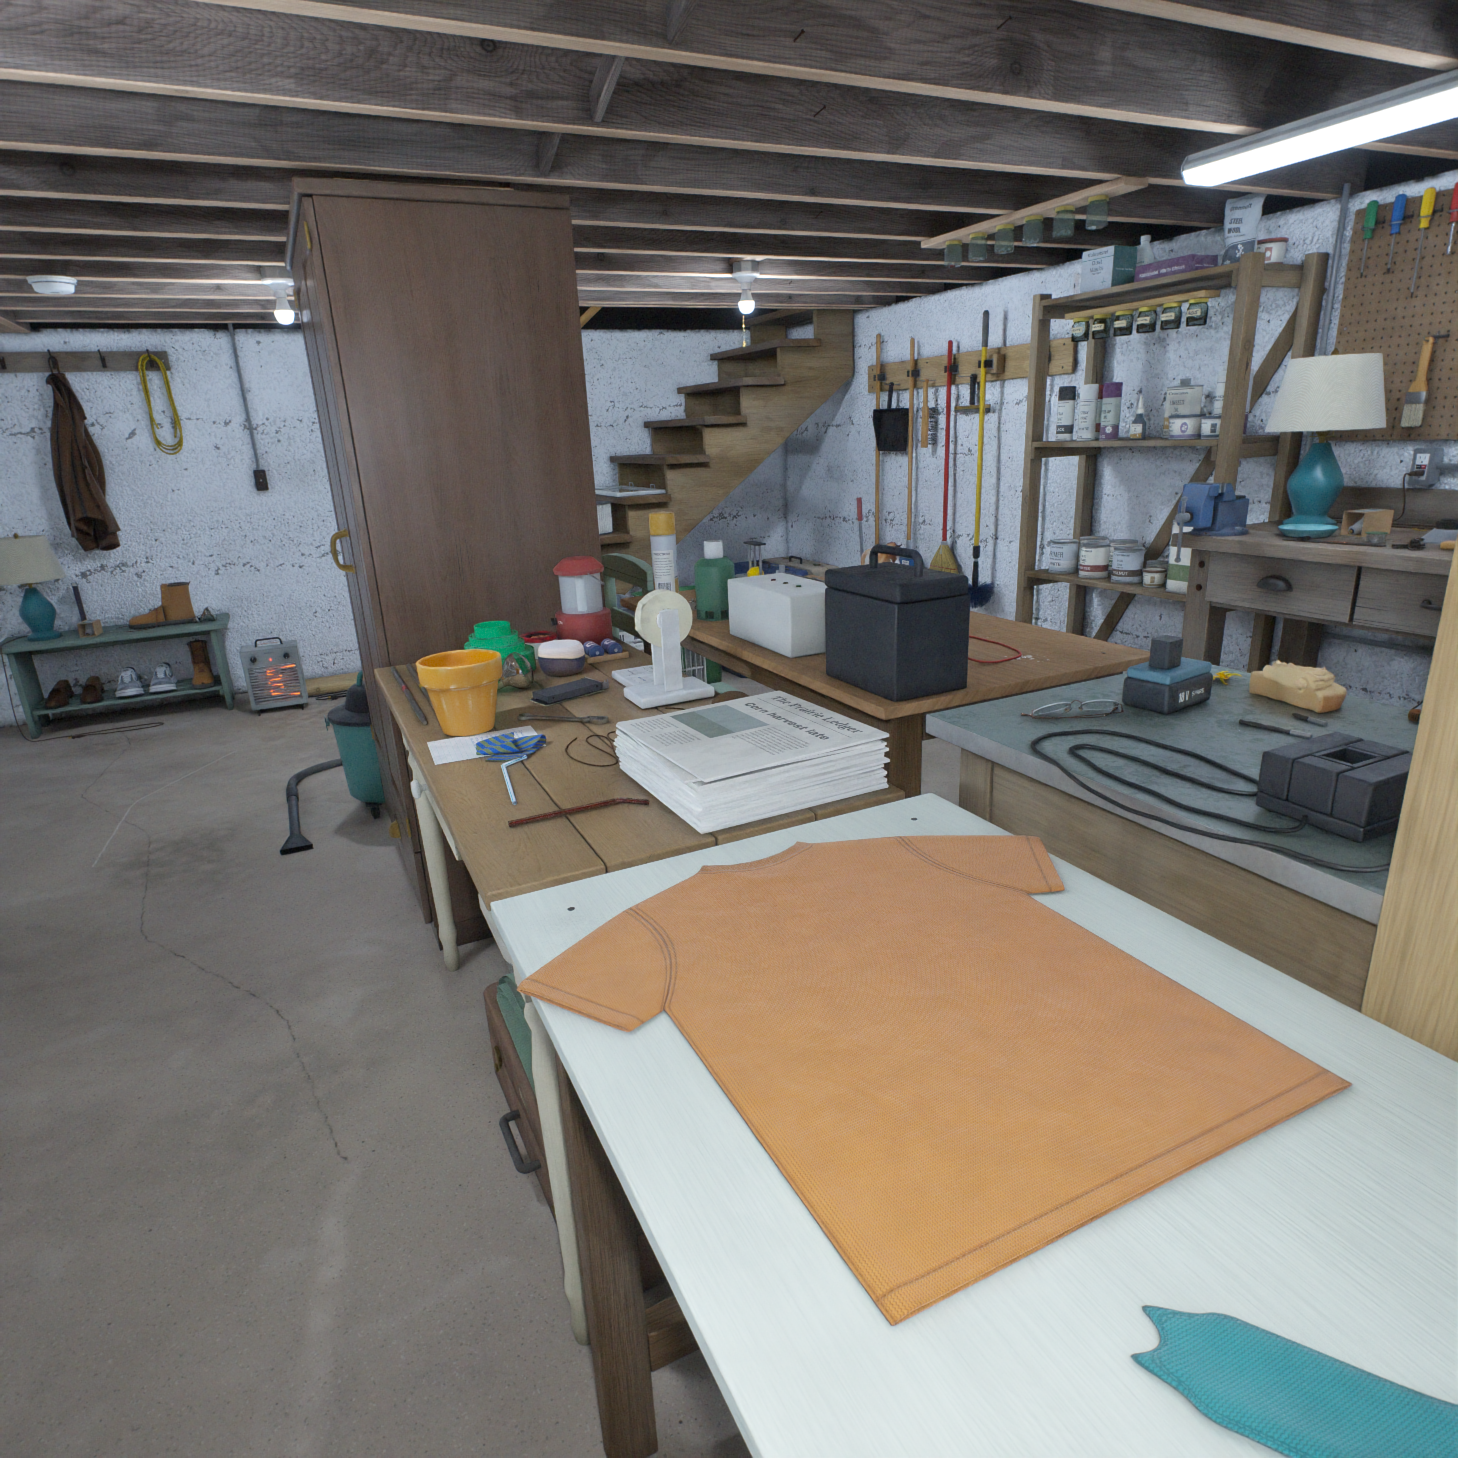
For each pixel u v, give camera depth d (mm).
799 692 1691
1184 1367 462
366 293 1931
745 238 3263
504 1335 1362
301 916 2609
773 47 1563
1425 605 2191
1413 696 2871
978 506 4335
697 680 1785
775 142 2012
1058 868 985
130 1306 1439
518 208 2013
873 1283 516
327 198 1858
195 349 4545
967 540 4612
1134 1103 640
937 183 2648
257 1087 1918
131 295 3518
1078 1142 609
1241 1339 474
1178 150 2487
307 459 4886
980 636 1778
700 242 3199
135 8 1502
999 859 1001
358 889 2752
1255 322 2796
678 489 4918
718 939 871
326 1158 1717
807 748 1216
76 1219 1608
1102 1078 666
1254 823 931
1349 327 2820
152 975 2350
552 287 2086
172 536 4714
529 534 2211
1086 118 2337
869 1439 442
